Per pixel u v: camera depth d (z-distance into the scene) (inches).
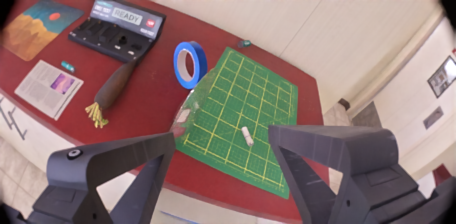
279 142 4.24
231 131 22.07
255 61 31.31
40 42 17.47
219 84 25.22
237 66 28.61
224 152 20.33
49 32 18.79
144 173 3.89
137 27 23.21
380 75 90.30
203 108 22.27
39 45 17.23
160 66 23.26
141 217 3.07
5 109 17.39
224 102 23.93
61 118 15.07
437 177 48.84
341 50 31.59
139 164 3.24
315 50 32.82
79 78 17.95
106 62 20.44
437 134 48.92
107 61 20.56
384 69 88.19
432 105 55.88
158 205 29.53
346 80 35.57
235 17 31.32
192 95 13.87
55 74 16.77
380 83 89.03
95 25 21.52
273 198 19.64
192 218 30.49
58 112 15.16
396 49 78.70
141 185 3.63
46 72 16.31
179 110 14.78
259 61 31.76
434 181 48.23
